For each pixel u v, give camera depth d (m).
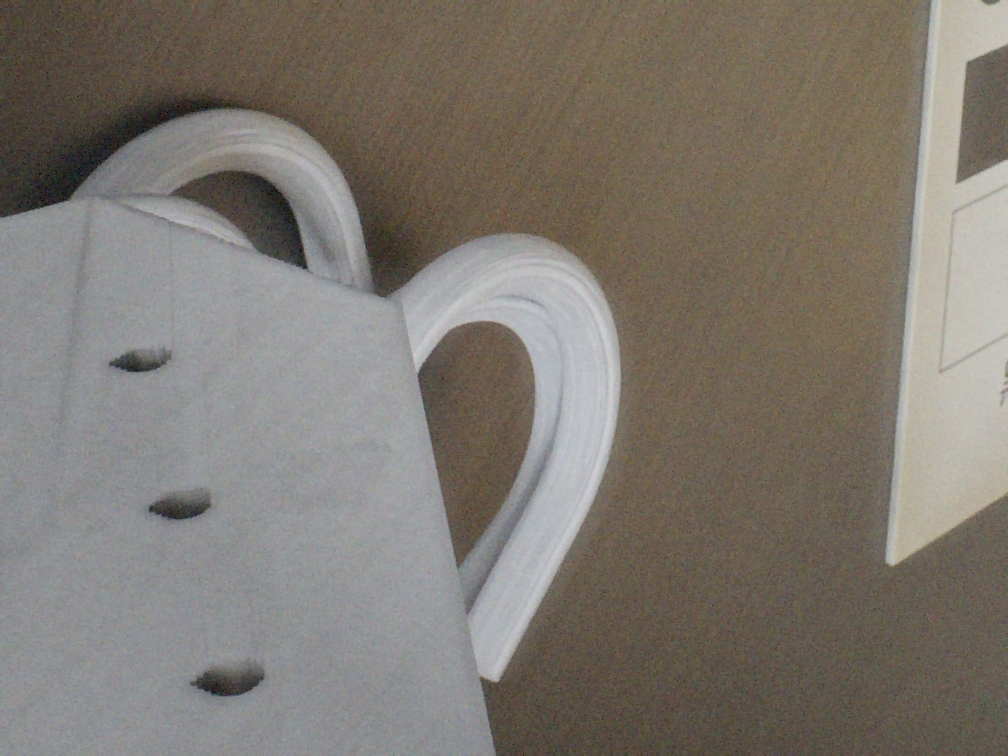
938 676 0.434
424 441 0.098
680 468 0.364
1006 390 0.424
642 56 0.335
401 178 0.307
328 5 0.291
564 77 0.324
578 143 0.329
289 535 0.093
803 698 0.403
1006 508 0.437
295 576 0.091
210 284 0.109
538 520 0.309
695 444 0.365
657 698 0.374
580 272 0.302
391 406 0.100
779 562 0.389
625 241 0.342
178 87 0.277
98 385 0.102
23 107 0.263
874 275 0.389
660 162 0.343
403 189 0.307
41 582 0.091
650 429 0.356
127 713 0.085
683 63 0.341
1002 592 0.443
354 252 0.295
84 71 0.267
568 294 0.301
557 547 0.309
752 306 0.367
